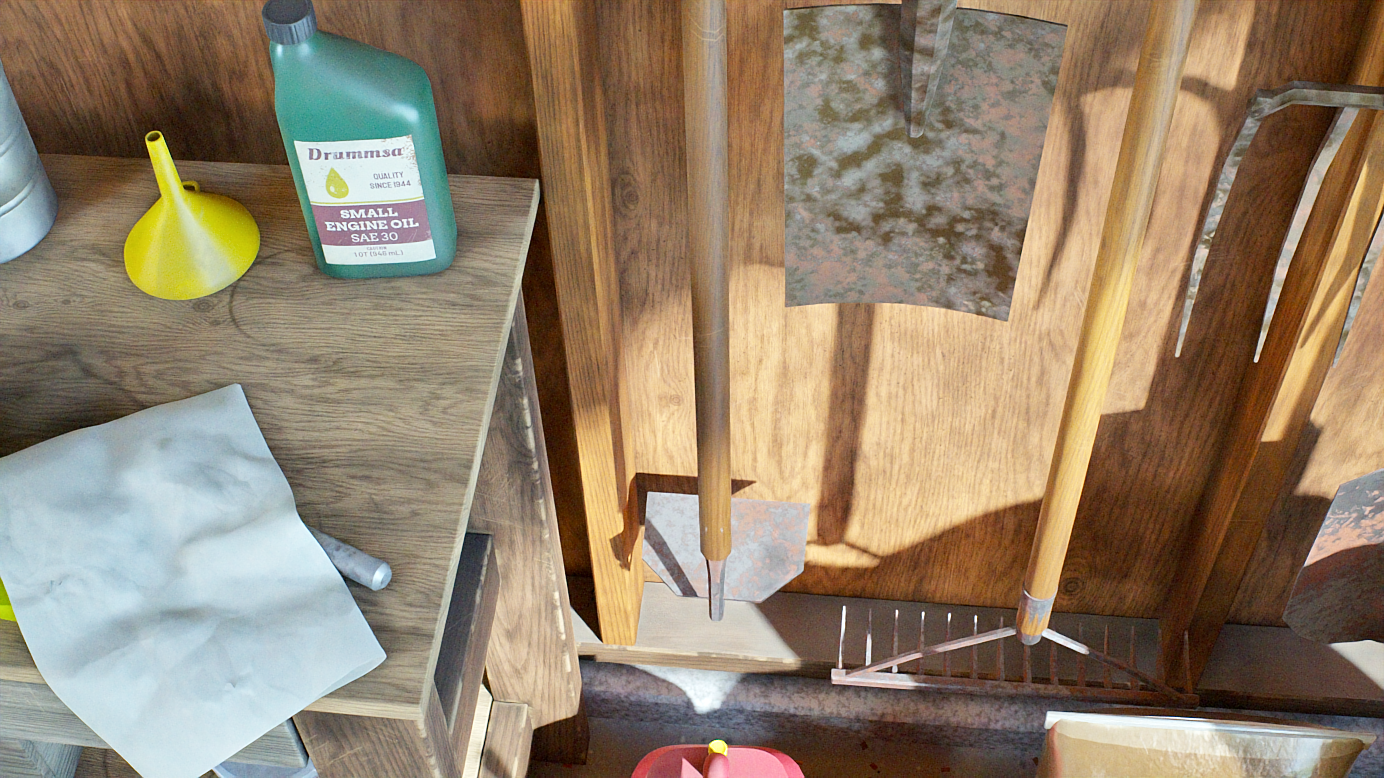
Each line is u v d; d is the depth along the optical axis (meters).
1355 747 1.468
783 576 1.664
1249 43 1.282
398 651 1.078
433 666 1.083
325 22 1.358
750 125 1.400
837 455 1.736
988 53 1.123
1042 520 1.448
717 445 1.425
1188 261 1.470
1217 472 1.660
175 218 1.249
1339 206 1.294
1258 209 1.414
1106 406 1.633
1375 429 1.619
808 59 1.136
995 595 1.908
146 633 1.077
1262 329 1.301
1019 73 1.129
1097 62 1.312
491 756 1.775
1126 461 1.696
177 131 1.469
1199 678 1.834
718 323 1.309
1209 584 1.691
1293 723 1.485
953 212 1.243
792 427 1.707
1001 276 1.280
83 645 1.075
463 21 1.344
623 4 1.316
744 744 1.931
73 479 1.128
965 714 1.883
